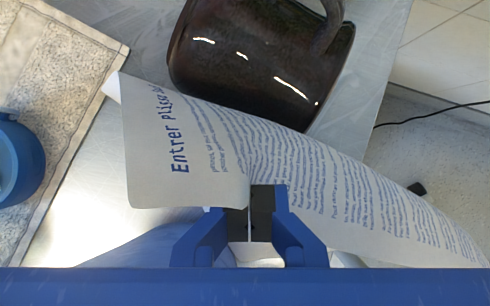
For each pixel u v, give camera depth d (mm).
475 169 1214
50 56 309
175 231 275
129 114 179
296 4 243
